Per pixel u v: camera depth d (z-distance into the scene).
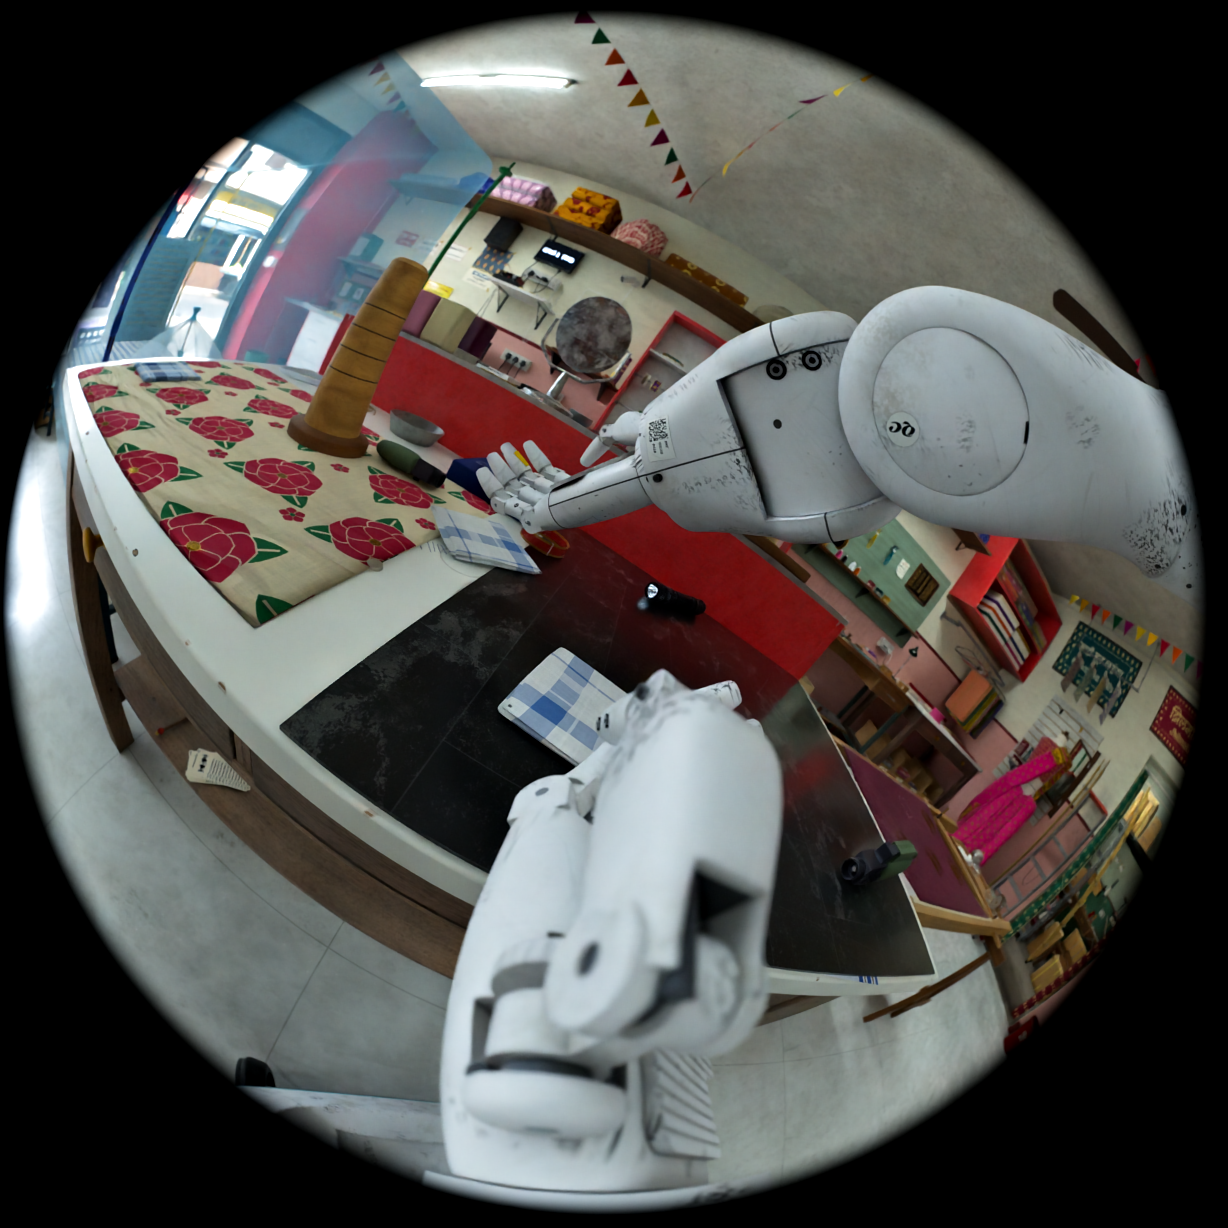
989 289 0.834
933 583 2.668
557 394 0.666
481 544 0.365
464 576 0.320
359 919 0.426
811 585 2.862
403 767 0.149
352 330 0.294
